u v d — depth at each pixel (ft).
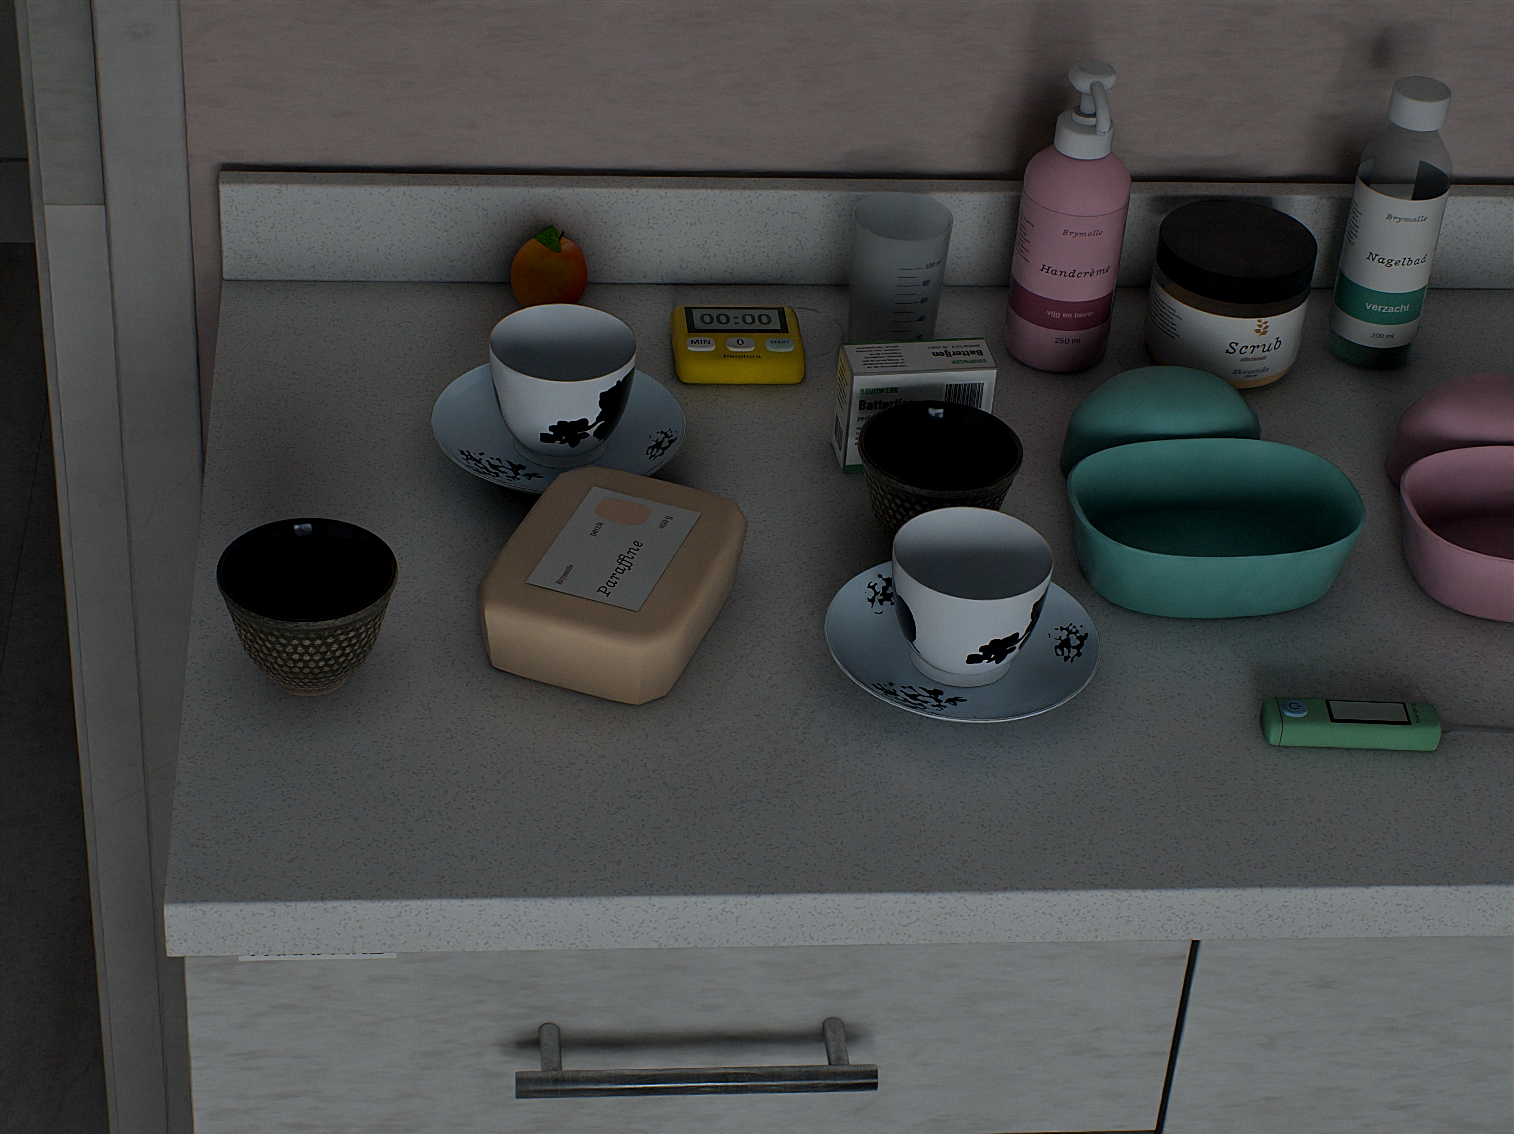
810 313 5.607
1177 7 5.527
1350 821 4.541
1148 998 4.651
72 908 8.433
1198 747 4.659
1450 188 5.725
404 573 4.890
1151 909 4.409
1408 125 5.312
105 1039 6.946
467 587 4.870
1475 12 5.587
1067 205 5.292
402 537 4.968
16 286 11.006
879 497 4.905
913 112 5.602
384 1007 4.521
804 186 5.581
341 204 5.499
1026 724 4.678
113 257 5.586
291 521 4.651
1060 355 5.463
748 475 5.173
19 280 11.040
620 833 4.418
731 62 5.510
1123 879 4.405
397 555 4.928
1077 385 5.465
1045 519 5.122
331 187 5.479
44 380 10.529
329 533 4.660
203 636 4.727
